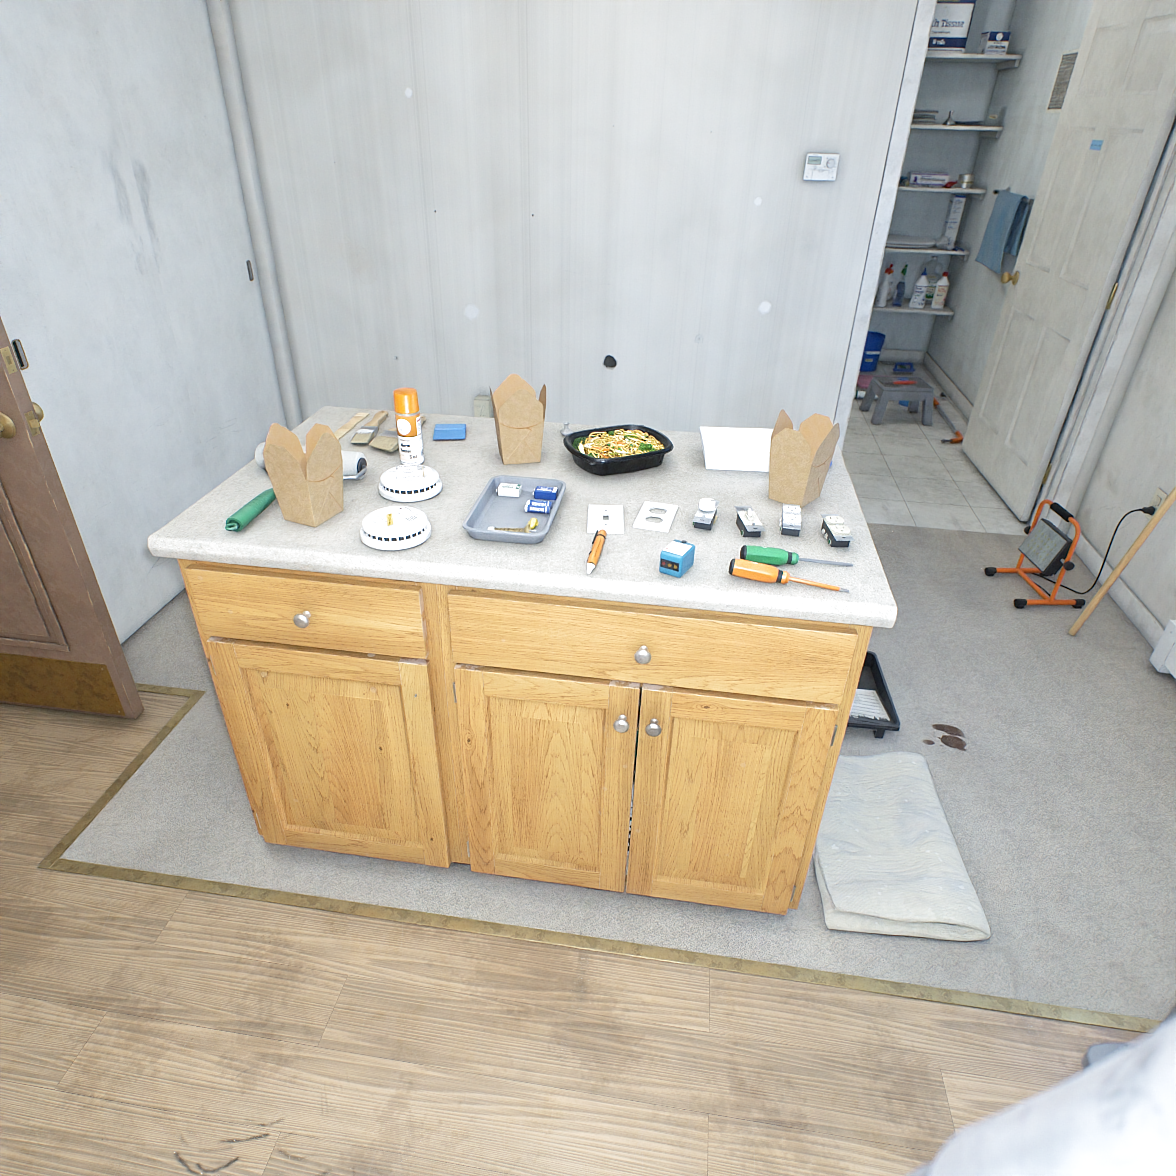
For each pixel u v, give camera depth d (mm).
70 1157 1363
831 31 2631
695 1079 1495
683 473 1688
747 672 1364
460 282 3247
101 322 2400
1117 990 1666
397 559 1340
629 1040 1555
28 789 2083
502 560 1348
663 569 1313
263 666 1528
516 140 2941
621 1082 1488
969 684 2555
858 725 2293
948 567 3216
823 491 1623
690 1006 1617
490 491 1551
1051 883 1896
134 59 2487
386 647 1456
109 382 2457
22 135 2064
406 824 1722
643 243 3064
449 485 1609
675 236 3034
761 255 3025
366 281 3302
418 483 1532
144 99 2547
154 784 2108
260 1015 1582
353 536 1411
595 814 1621
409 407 1620
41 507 1944
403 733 1580
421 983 1647
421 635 1428
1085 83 3297
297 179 3129
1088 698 2506
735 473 1694
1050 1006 1630
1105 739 2342
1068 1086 313
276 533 1415
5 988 1618
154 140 2611
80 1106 1433
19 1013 1575
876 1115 1448
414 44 2827
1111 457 3156
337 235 3220
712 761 1487
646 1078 1495
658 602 1298
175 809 2035
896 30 2604
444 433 1846
